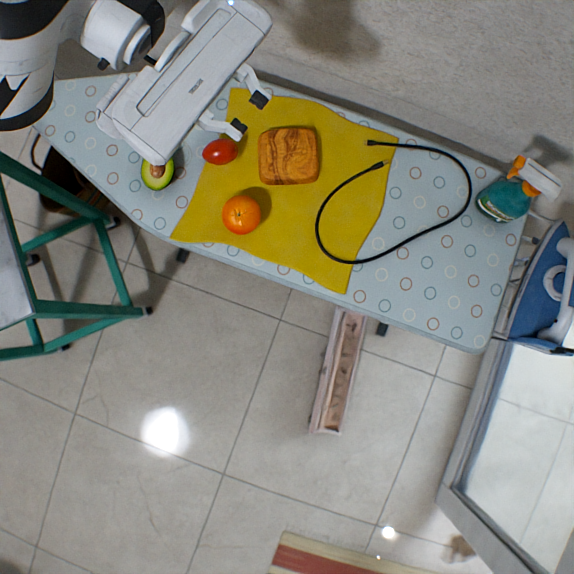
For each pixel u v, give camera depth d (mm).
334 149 932
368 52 779
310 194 928
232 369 1768
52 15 380
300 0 698
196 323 1776
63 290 1784
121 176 932
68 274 1786
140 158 933
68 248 1791
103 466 1750
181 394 1764
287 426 1757
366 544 1733
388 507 1740
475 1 558
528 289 888
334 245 923
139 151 472
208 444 1754
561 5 497
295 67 922
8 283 890
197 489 1746
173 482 1747
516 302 909
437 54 709
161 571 1729
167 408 1761
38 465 1750
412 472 1747
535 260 910
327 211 926
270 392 1763
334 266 921
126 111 452
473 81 740
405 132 936
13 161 1028
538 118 761
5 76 400
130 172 932
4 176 1807
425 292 919
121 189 930
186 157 933
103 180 932
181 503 1743
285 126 935
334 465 1749
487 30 604
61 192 1288
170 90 461
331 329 1672
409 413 1758
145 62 1126
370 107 978
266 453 1752
